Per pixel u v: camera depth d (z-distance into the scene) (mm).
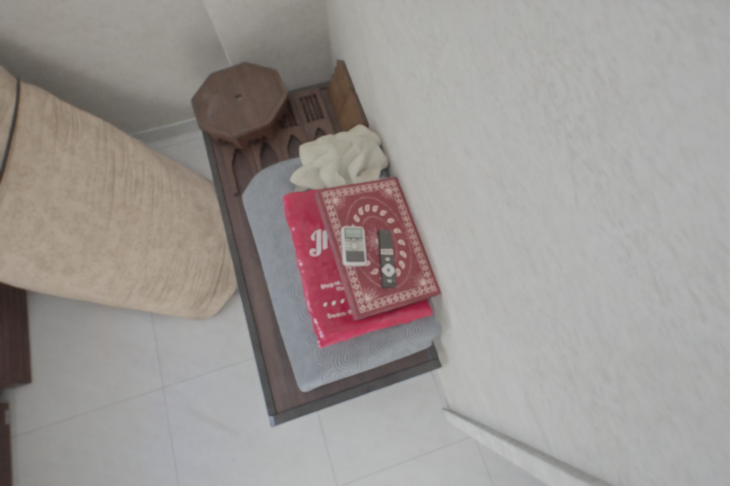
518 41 429
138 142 1501
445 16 575
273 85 1431
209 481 1485
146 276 1416
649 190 323
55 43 1361
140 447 1518
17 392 1573
